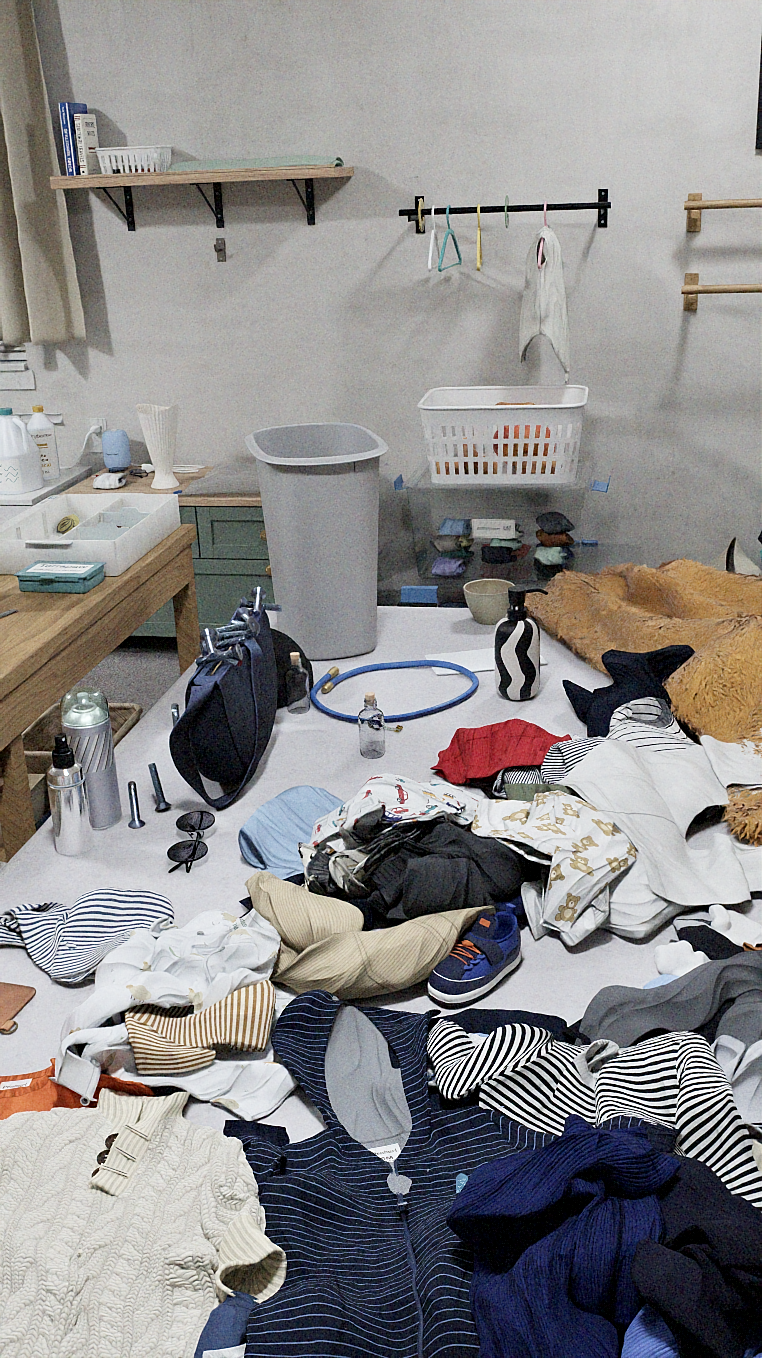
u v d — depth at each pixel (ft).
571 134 12.508
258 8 12.644
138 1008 4.428
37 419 13.849
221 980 4.499
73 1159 3.935
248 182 13.246
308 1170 3.909
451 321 13.351
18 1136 3.987
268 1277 3.508
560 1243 3.044
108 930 5.075
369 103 12.758
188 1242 3.567
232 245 13.503
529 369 13.372
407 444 13.896
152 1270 3.520
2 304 13.635
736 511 13.481
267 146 13.086
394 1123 4.069
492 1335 2.996
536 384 13.412
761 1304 2.933
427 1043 4.257
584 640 7.750
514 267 13.044
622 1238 3.078
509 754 6.160
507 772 6.109
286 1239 3.550
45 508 8.826
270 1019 4.405
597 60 12.238
